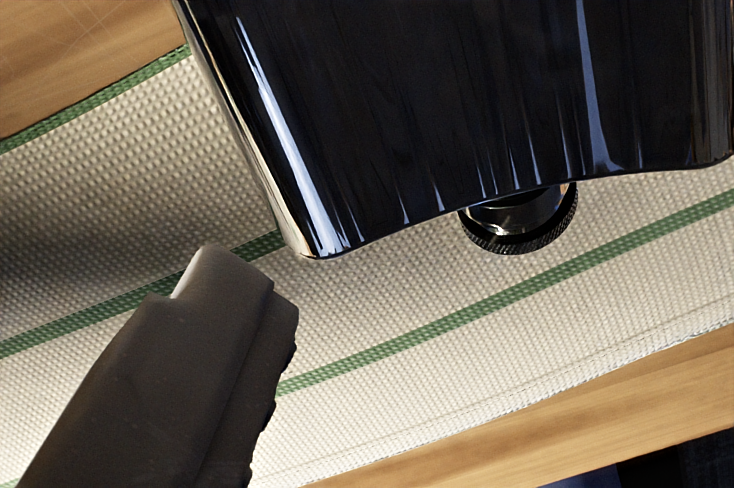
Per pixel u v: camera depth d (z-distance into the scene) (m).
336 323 0.261
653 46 0.167
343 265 0.245
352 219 0.193
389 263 0.247
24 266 0.233
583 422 0.314
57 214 0.223
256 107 0.171
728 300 0.273
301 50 0.165
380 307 0.258
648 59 0.169
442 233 0.242
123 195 0.221
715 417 0.322
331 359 0.271
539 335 0.273
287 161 0.180
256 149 0.179
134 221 0.227
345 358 0.271
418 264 0.248
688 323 0.278
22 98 0.204
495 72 0.174
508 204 0.203
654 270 0.260
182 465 0.069
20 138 0.208
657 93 0.174
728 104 0.176
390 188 0.190
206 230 0.231
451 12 0.164
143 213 0.225
